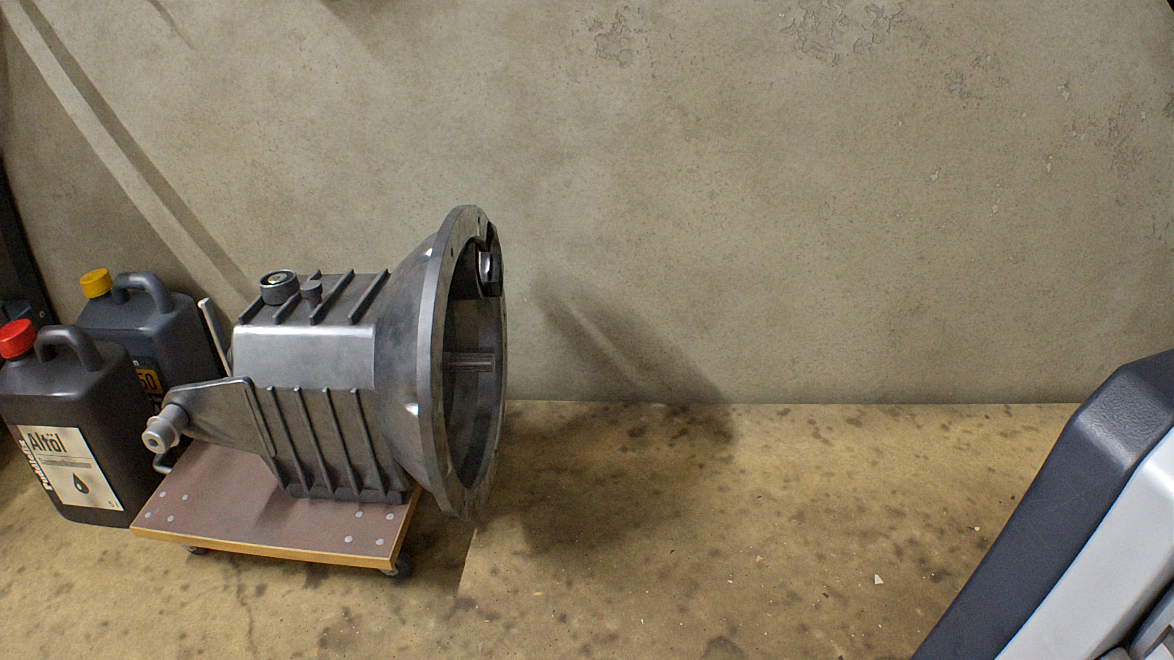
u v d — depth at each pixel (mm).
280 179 794
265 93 730
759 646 603
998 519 719
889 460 826
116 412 673
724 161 751
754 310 860
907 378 904
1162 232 732
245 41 693
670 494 792
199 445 760
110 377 664
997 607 244
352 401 581
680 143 743
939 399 921
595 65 699
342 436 606
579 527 750
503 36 686
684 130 734
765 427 898
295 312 597
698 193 776
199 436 620
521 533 744
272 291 600
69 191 809
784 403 942
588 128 741
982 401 918
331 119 747
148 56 700
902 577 660
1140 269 769
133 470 702
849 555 694
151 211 825
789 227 791
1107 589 186
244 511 664
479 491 678
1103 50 614
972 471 796
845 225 783
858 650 588
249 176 792
